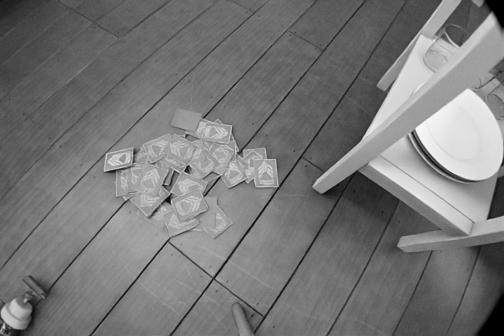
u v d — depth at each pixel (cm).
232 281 60.2
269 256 62.7
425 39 60.1
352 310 58.8
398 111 34.7
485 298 59.6
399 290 60.7
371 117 78.7
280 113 77.6
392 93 52.8
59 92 77.1
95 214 64.2
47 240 61.1
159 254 61.6
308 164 72.0
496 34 18.5
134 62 82.3
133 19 89.6
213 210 65.4
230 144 71.4
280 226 65.4
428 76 55.4
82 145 70.9
